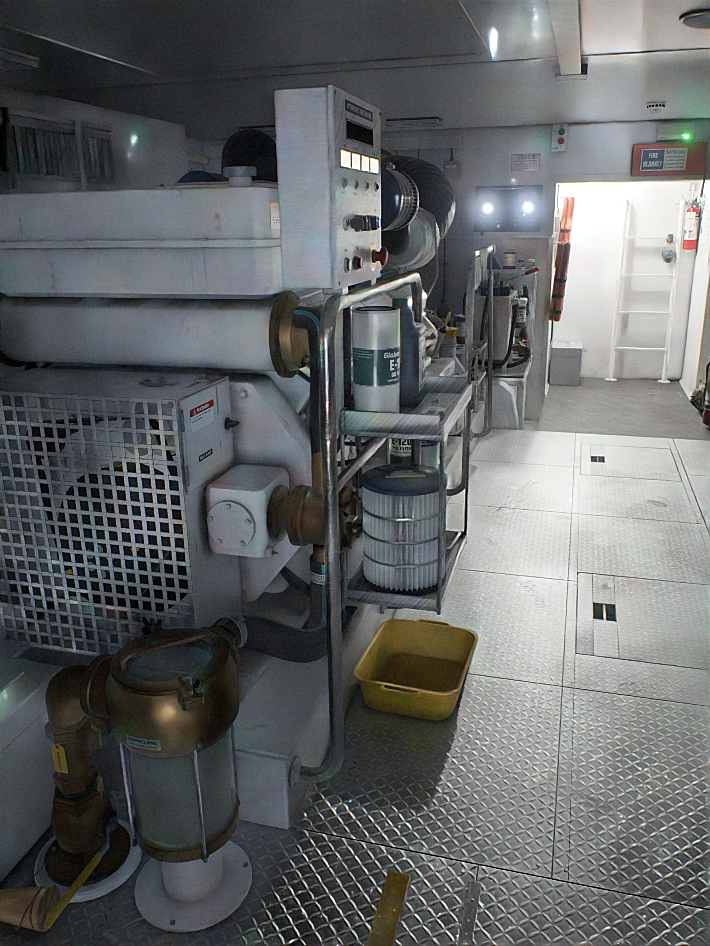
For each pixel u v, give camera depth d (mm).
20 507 1894
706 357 5696
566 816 1827
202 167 5914
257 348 1875
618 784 1928
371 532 2051
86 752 1623
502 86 3666
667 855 1710
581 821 1811
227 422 1921
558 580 3016
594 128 5136
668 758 2017
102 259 1913
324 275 1463
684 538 3389
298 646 1767
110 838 1728
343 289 1509
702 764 1993
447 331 3178
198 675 1416
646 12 2350
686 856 1706
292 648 1761
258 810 1808
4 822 1658
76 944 1517
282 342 1855
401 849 1742
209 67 3112
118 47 2726
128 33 2526
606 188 6307
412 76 3378
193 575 1829
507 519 3631
